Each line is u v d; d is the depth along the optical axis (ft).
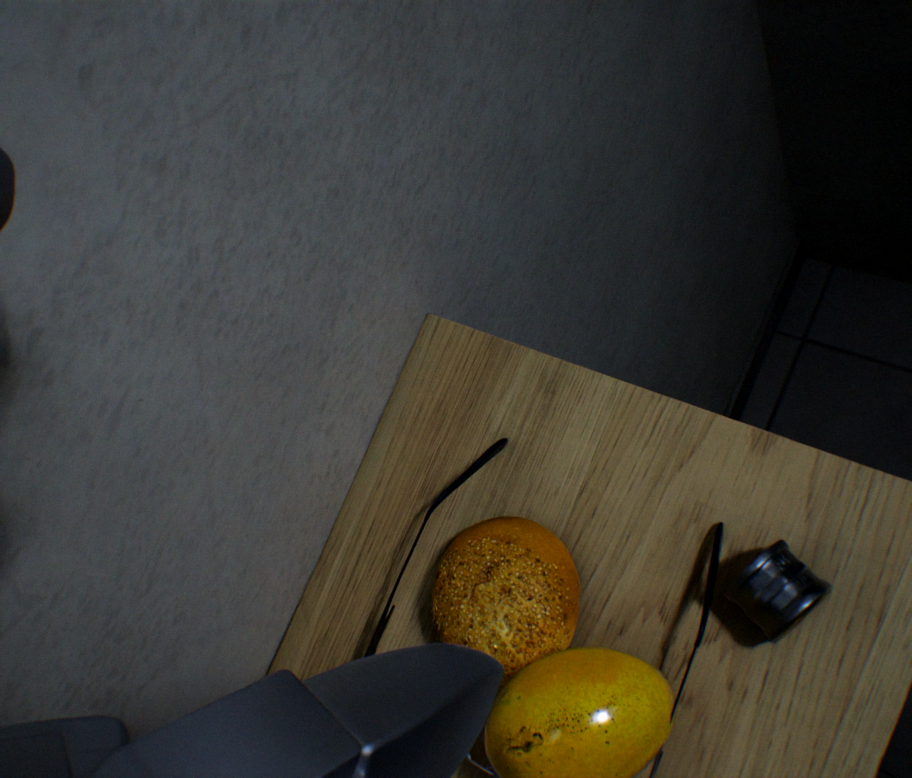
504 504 1.415
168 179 1.022
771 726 1.168
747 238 3.275
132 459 1.116
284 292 1.251
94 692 1.195
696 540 1.271
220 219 1.108
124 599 1.185
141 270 1.032
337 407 1.450
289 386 1.329
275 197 1.175
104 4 0.888
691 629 1.243
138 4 0.919
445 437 1.493
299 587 1.529
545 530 1.324
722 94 2.525
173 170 1.024
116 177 0.964
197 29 0.989
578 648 1.198
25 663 1.079
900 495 1.173
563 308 2.081
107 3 0.890
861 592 1.163
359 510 1.529
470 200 1.584
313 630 1.507
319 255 1.288
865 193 3.322
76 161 0.918
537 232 1.843
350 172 1.286
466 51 1.427
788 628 1.170
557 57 1.676
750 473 1.263
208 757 0.282
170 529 1.215
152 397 1.110
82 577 1.110
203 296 1.126
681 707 1.222
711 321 3.233
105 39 0.901
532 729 1.115
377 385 1.527
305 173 1.208
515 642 1.237
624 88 1.968
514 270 1.812
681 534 1.283
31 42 0.840
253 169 1.127
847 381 3.951
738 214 3.069
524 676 1.174
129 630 1.212
